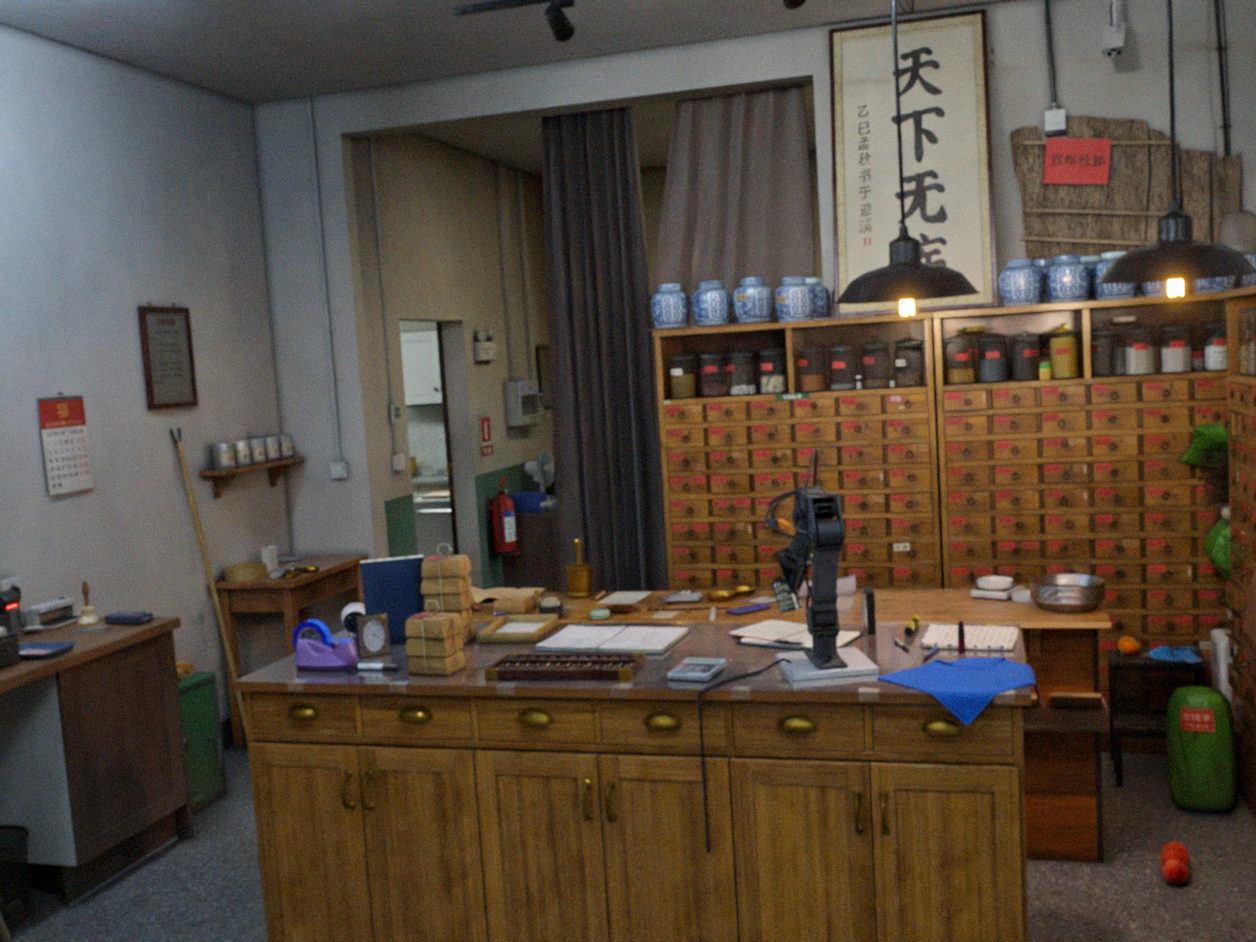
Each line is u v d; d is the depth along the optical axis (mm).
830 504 3006
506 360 8418
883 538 5307
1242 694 4480
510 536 7958
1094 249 5300
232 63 5557
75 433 5044
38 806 4242
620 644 3469
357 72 5878
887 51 5451
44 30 4853
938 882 2907
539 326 9081
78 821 4218
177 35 5052
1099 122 5278
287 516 6597
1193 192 5193
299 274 6438
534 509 8153
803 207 5836
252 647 6237
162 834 4745
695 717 3051
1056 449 5070
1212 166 5186
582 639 3569
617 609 4498
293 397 6526
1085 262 5152
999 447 5128
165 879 4438
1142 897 3816
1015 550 5159
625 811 3110
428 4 4856
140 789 4547
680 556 5567
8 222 4739
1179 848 3986
